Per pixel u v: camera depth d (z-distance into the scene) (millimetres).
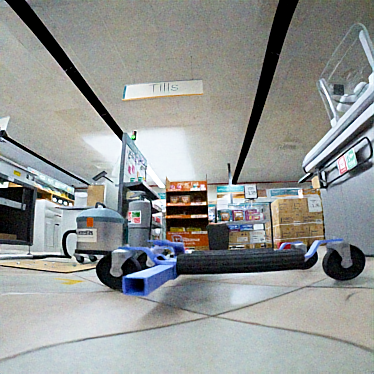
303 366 198
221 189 8248
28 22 2271
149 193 3138
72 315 368
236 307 454
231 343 262
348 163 1317
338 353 218
